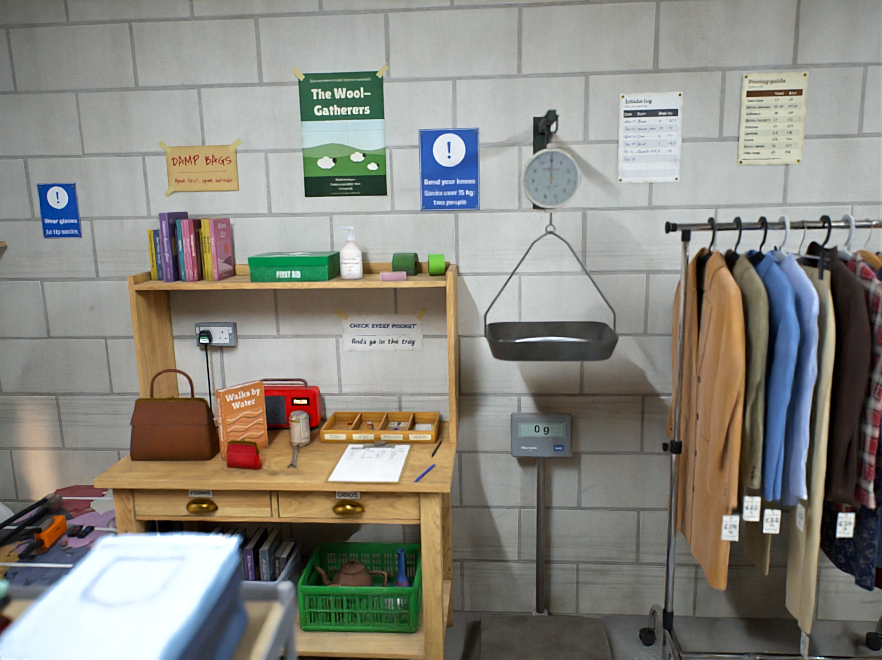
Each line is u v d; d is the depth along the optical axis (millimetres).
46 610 1003
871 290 1831
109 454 2697
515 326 2218
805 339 1860
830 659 2229
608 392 2502
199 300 2548
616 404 2508
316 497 2100
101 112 2439
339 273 2438
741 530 2567
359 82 2352
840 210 2321
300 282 2259
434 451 2243
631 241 2391
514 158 2366
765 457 1905
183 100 2410
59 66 2419
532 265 2433
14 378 2662
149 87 2411
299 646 2223
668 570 2211
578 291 2440
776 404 1836
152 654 901
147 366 2385
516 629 2476
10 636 946
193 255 2323
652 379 2481
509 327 2219
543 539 2544
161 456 2217
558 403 2524
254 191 2453
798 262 2112
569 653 2342
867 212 2316
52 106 2447
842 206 2318
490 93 2331
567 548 2632
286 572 2344
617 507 2586
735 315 1777
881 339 1787
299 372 2574
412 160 2392
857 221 1963
